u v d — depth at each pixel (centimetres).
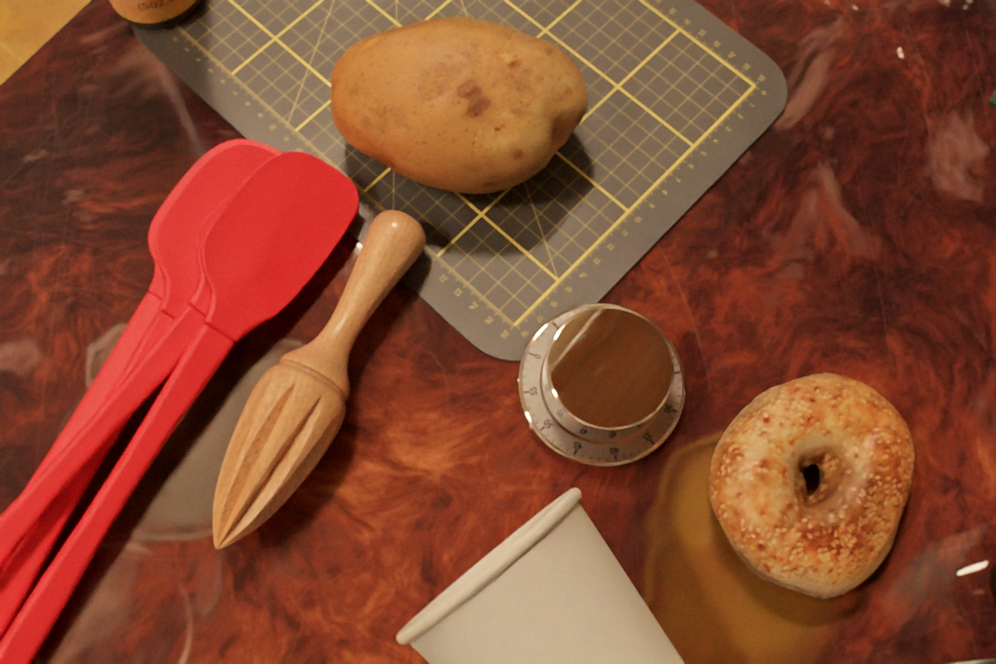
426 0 54.3
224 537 42.0
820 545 41.2
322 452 43.7
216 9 54.1
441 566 44.4
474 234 49.6
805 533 41.4
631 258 49.2
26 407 46.7
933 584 44.1
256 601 43.8
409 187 50.4
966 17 54.6
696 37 53.6
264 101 52.1
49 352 47.7
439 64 44.2
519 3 54.2
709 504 45.3
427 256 49.2
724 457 43.1
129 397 44.5
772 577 41.9
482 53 44.4
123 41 53.7
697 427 46.6
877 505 42.2
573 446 45.4
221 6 54.2
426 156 45.5
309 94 52.2
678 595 43.9
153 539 44.7
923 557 44.5
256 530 44.9
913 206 50.5
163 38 53.5
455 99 44.2
